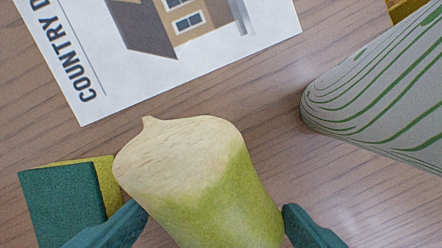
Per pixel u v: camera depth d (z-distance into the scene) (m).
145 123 0.076
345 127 0.074
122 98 0.126
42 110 0.127
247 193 0.077
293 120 0.130
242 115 0.129
